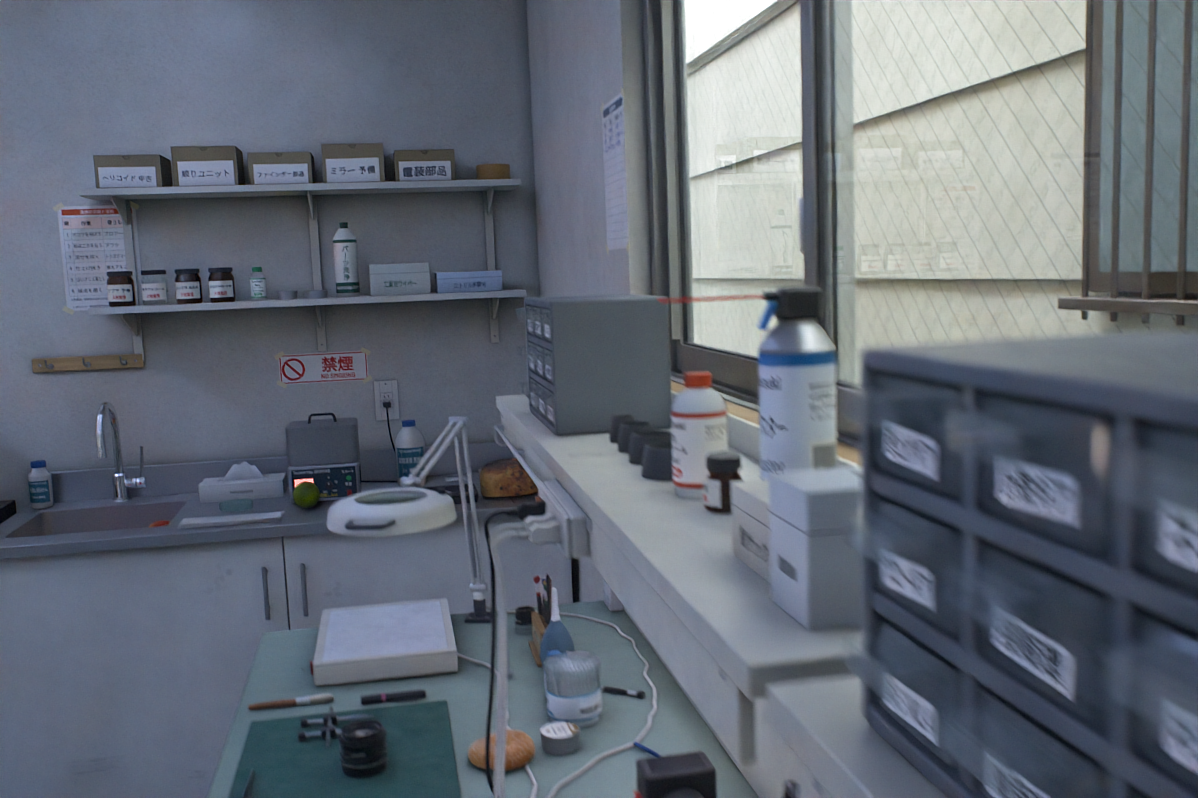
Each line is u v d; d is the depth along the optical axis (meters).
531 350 1.815
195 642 2.798
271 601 2.823
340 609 2.045
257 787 1.423
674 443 1.106
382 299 3.130
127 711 2.785
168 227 3.186
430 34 3.264
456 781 1.418
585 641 1.942
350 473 3.028
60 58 3.081
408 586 2.886
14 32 3.051
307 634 2.040
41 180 3.107
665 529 0.978
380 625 1.944
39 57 3.070
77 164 3.120
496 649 1.918
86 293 3.162
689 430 1.088
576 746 1.502
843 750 0.524
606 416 1.559
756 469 1.246
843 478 0.720
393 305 3.333
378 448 3.373
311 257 3.271
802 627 0.702
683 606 0.779
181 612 2.783
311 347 3.301
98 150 3.126
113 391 3.208
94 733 2.775
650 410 1.571
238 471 3.174
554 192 2.996
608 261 2.334
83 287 3.159
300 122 3.222
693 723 1.576
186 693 2.808
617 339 1.550
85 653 2.749
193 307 3.034
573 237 2.743
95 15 3.085
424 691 1.707
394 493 1.624
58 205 3.121
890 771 0.501
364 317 3.321
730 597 0.771
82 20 3.080
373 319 3.327
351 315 3.313
